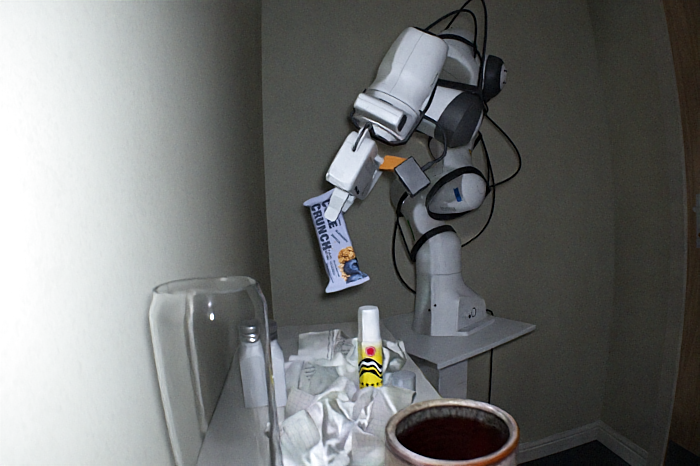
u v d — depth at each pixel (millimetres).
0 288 112
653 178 1180
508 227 1362
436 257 871
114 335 202
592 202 1401
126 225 232
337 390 370
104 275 198
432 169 882
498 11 1337
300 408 385
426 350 778
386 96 526
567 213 1389
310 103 1276
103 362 184
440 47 528
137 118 251
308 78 1272
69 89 161
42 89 139
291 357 504
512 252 1367
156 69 285
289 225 1282
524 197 1366
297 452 308
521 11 1347
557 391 1414
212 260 474
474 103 585
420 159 1320
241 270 695
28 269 130
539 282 1384
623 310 1361
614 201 1409
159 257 290
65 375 147
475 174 813
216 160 524
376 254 1314
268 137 1265
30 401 119
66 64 156
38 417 122
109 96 206
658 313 1167
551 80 1367
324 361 420
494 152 1348
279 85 1263
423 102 562
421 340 844
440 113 595
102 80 196
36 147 137
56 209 153
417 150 1318
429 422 262
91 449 155
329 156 1288
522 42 1350
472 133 603
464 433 258
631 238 1317
